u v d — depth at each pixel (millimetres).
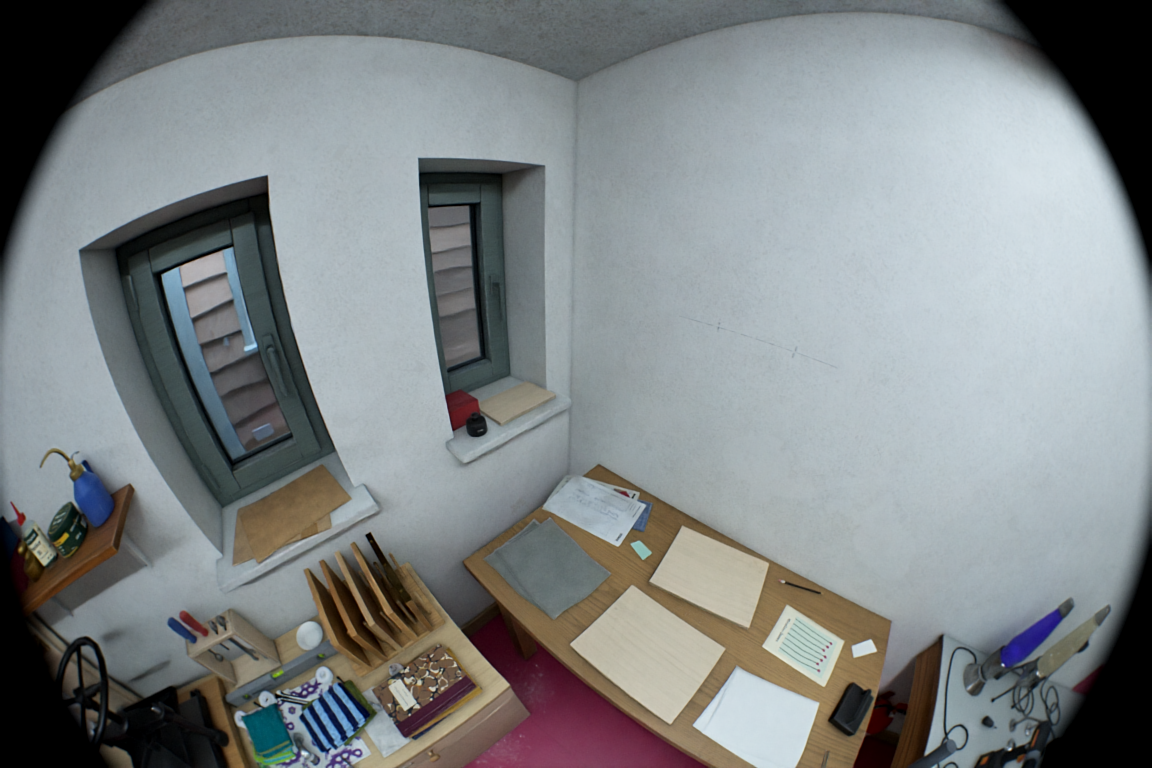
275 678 481
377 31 318
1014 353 288
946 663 393
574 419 1335
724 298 752
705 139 600
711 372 856
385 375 720
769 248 626
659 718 544
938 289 392
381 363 702
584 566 922
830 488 712
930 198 331
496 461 1126
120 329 257
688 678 615
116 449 243
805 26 296
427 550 1020
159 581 324
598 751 932
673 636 718
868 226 454
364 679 587
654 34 472
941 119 225
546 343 1094
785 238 592
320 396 611
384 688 536
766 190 571
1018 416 302
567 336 1158
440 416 887
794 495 796
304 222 452
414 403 809
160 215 240
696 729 509
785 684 564
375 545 748
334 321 582
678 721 532
